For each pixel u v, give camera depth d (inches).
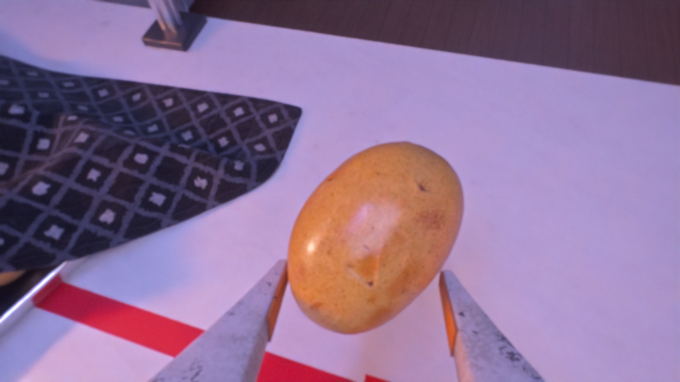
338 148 16.45
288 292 13.52
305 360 12.40
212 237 14.77
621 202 14.38
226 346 5.41
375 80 18.26
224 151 16.56
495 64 18.27
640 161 15.18
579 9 68.01
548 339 12.23
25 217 13.24
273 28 20.63
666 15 65.83
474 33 66.73
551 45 64.09
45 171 14.14
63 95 17.95
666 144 15.49
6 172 15.29
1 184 15.17
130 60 20.11
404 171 6.15
